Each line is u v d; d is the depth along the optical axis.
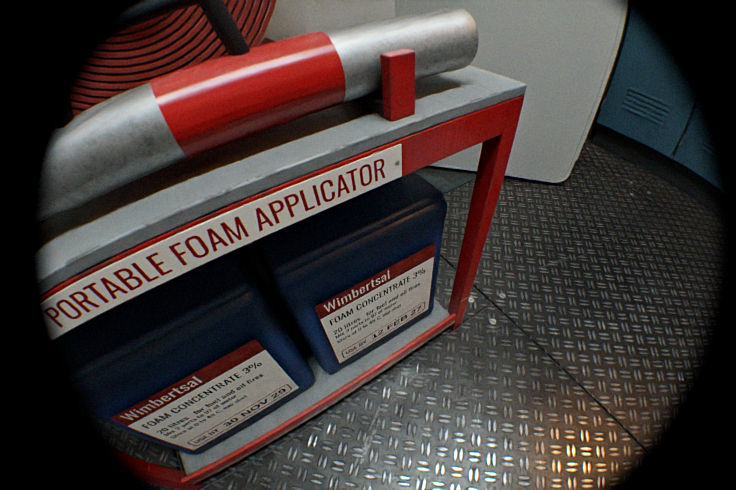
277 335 0.387
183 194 0.187
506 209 0.923
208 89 0.171
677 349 0.573
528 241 0.826
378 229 0.375
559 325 0.648
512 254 0.798
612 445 0.468
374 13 0.445
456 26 0.238
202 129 0.178
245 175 0.197
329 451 0.507
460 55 0.253
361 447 0.510
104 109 0.151
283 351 0.412
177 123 0.168
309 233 0.364
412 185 0.419
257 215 0.209
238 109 0.183
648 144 0.954
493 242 0.831
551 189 0.980
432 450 0.500
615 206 0.907
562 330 0.639
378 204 0.395
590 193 0.957
